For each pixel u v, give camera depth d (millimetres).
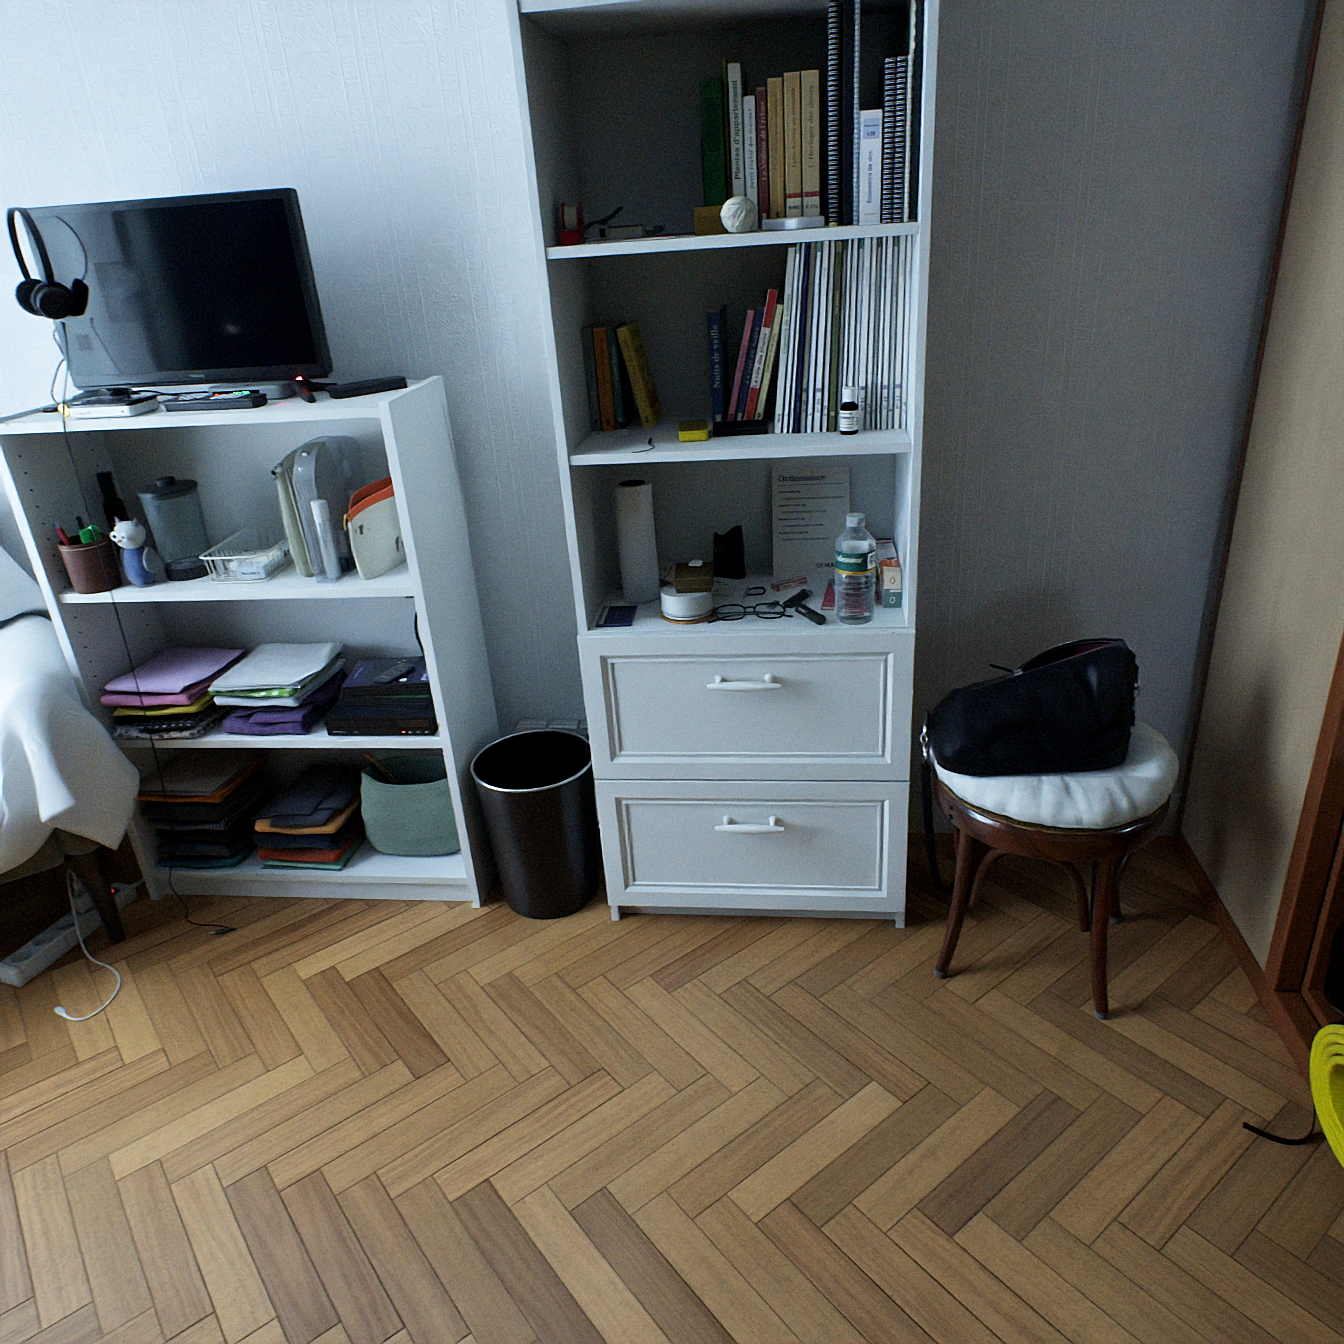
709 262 1805
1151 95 1641
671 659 1779
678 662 1782
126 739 2073
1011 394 1864
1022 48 1635
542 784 2188
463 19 1714
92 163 1889
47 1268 1444
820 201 1741
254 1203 1517
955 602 2049
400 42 1741
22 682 1848
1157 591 1988
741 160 1595
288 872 2168
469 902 2152
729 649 1750
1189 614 2000
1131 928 1939
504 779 2145
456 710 1997
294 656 2122
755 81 1676
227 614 2218
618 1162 1539
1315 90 1533
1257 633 1745
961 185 1729
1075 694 1616
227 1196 1531
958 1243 1385
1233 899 1855
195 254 1730
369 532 1872
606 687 1817
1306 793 1572
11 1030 1891
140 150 1868
